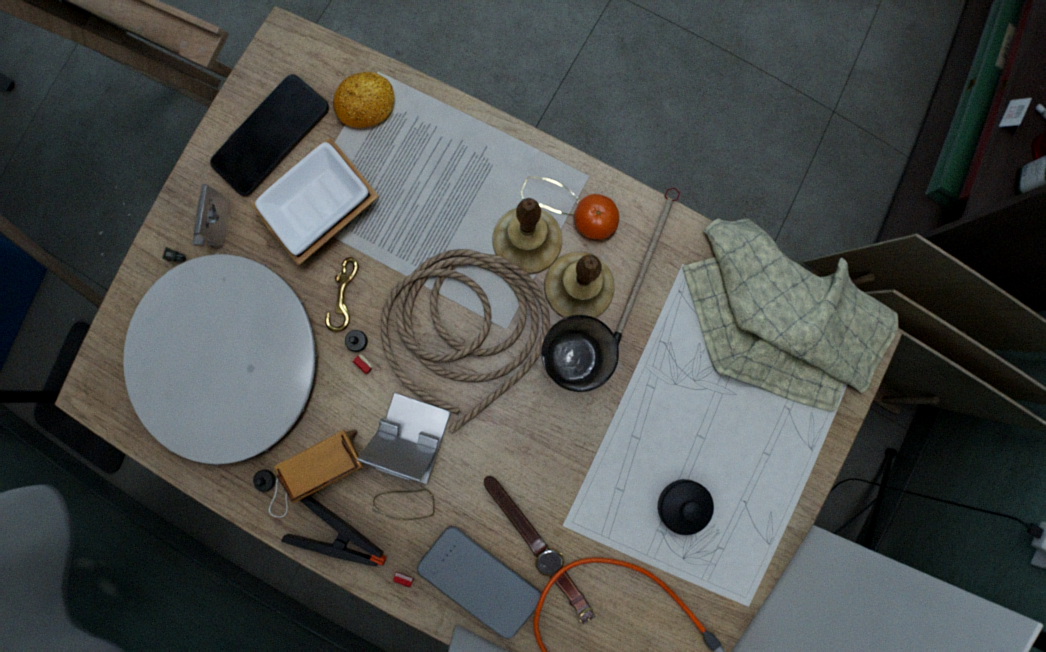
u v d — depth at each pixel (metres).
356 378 0.837
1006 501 1.112
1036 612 0.913
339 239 0.848
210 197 0.793
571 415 0.838
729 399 0.841
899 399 1.467
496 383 0.839
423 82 0.863
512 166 0.857
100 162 1.581
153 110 1.591
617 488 0.832
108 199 1.575
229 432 0.805
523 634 0.819
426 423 0.832
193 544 1.489
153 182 1.579
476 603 0.805
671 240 0.854
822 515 1.547
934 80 1.625
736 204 1.593
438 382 0.839
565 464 0.834
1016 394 1.149
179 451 0.803
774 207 1.594
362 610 1.519
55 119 1.588
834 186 1.600
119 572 1.192
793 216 1.593
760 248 0.841
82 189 1.576
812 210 1.595
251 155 0.844
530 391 0.839
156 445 0.828
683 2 1.626
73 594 1.031
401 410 0.833
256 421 0.806
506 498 0.807
